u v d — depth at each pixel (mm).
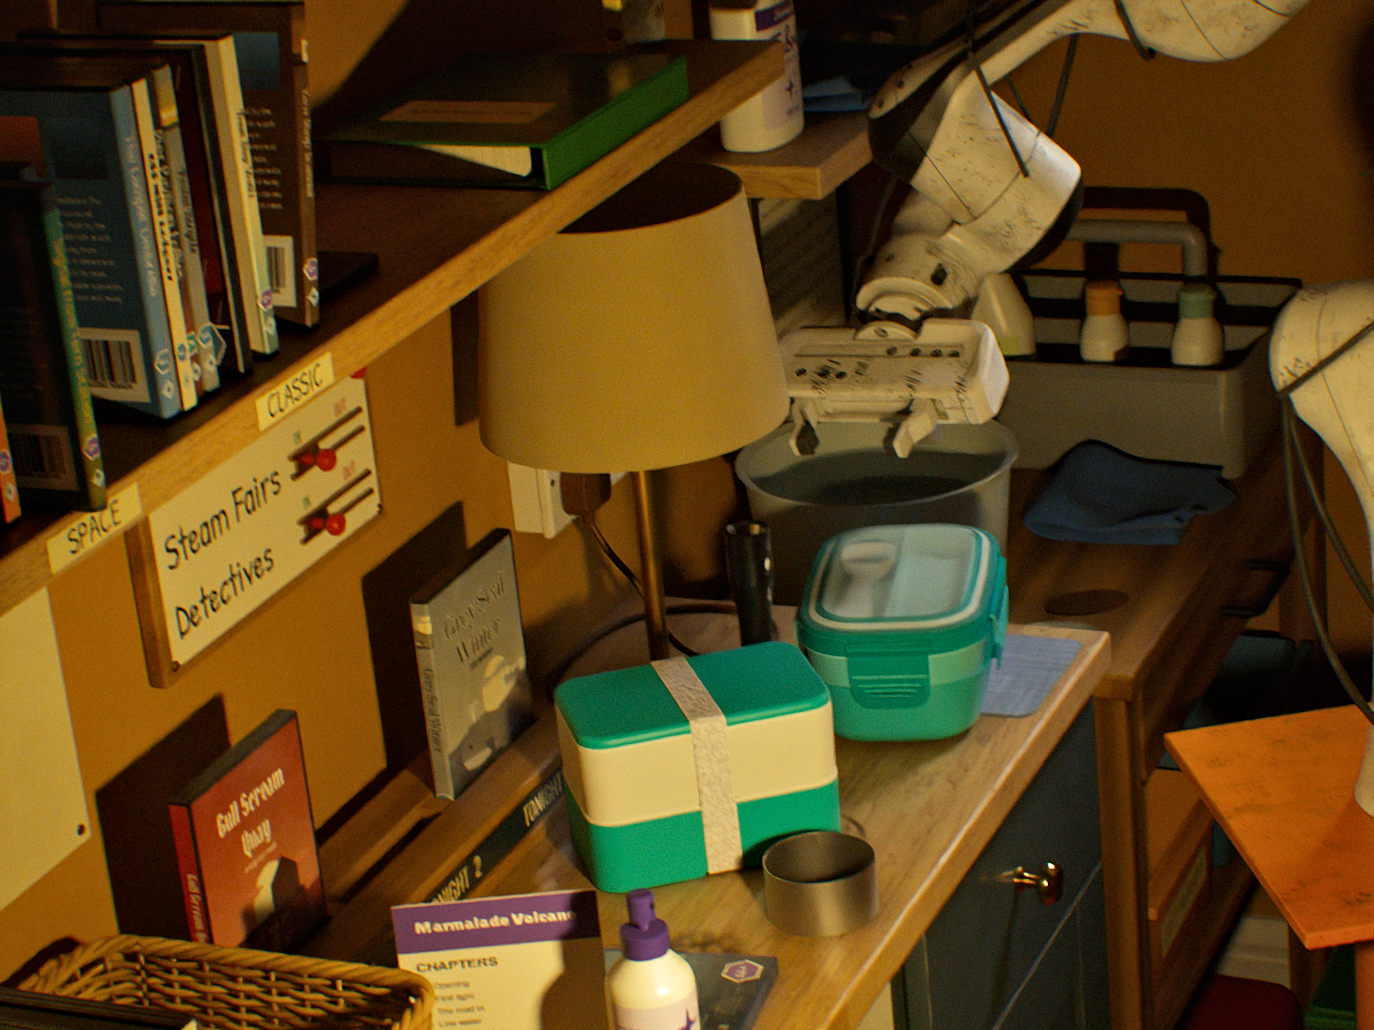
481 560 2342
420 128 2232
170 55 1801
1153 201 3330
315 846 2151
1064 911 2604
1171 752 2543
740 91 2447
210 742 2185
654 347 2311
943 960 2338
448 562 2479
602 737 2236
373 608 2378
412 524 2423
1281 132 3251
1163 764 3151
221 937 2050
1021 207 2556
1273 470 3104
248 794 2069
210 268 1845
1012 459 2824
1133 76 3288
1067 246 3385
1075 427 3118
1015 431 3144
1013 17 2498
